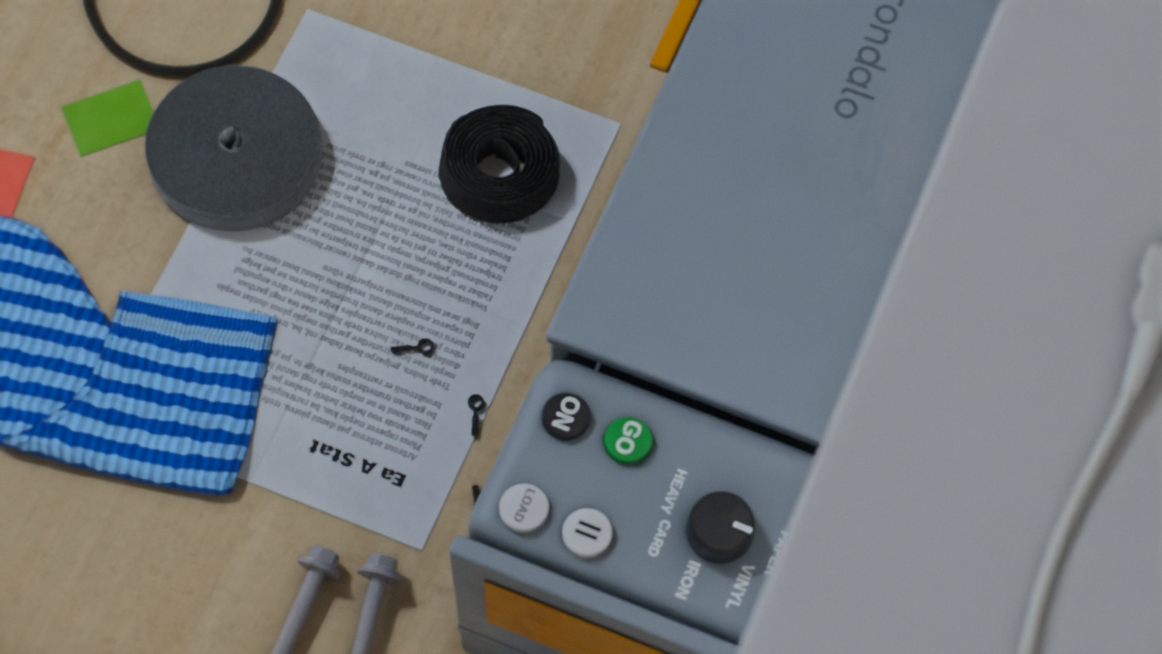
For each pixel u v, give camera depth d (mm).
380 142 1065
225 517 987
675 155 903
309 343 1022
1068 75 489
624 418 852
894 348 461
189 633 966
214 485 984
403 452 1001
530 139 1046
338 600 973
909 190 899
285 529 986
